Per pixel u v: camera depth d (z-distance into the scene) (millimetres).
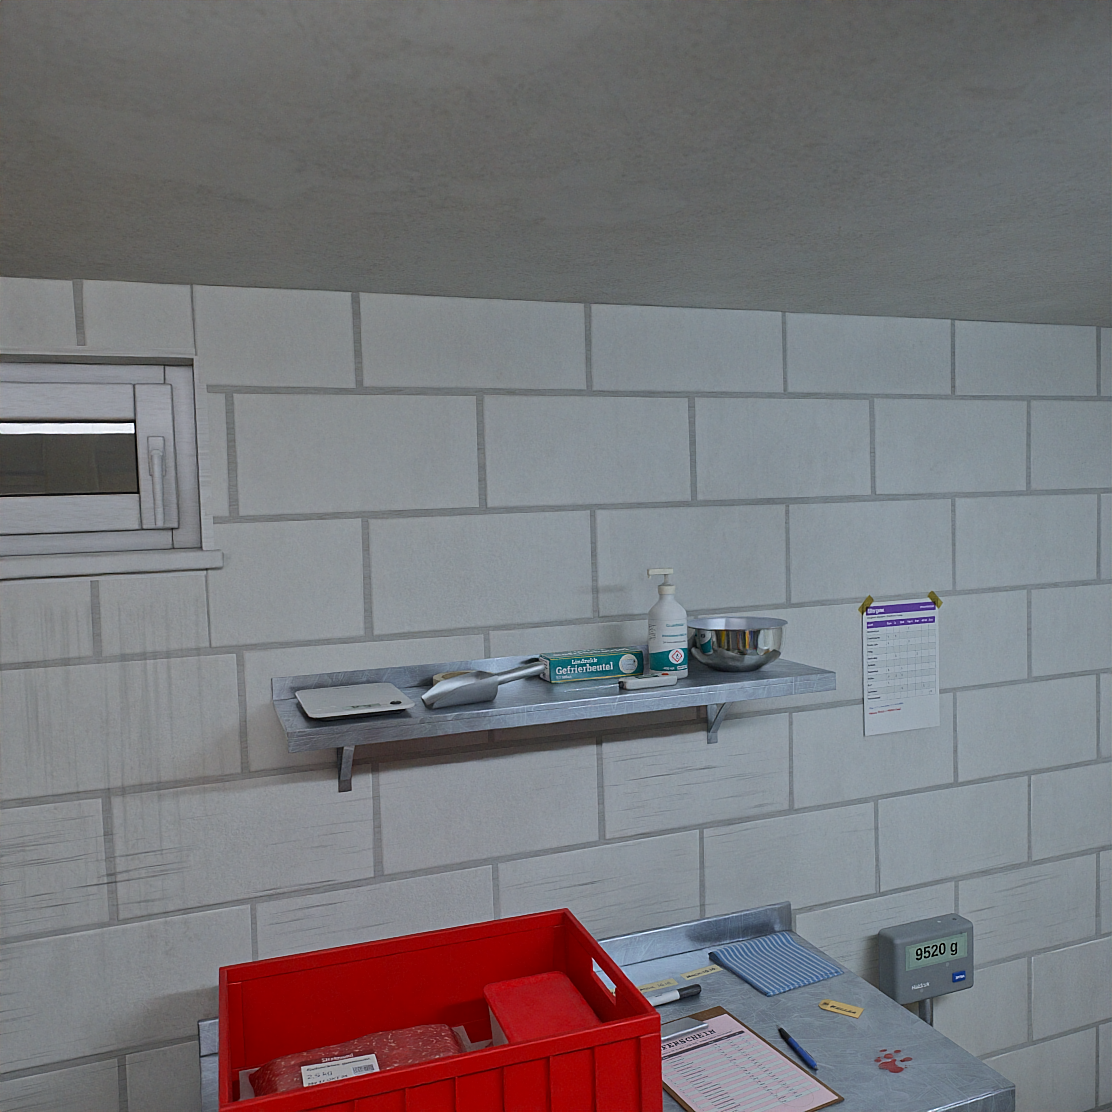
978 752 2311
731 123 1008
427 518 1819
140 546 1734
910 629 2222
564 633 1925
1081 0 772
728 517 2045
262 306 1700
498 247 1476
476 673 1700
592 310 1918
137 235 1355
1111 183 1249
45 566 1571
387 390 1785
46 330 1585
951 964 2173
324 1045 1639
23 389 1640
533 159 1097
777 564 2092
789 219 1371
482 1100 1331
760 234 1446
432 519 1822
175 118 952
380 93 908
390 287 1729
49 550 1684
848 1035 1696
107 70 844
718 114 983
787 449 2091
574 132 1020
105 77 858
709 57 853
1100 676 2442
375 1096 1283
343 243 1428
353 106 936
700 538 2024
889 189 1246
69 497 1672
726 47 835
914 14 787
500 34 800
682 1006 1808
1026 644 2350
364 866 1804
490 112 961
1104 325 2384
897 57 864
